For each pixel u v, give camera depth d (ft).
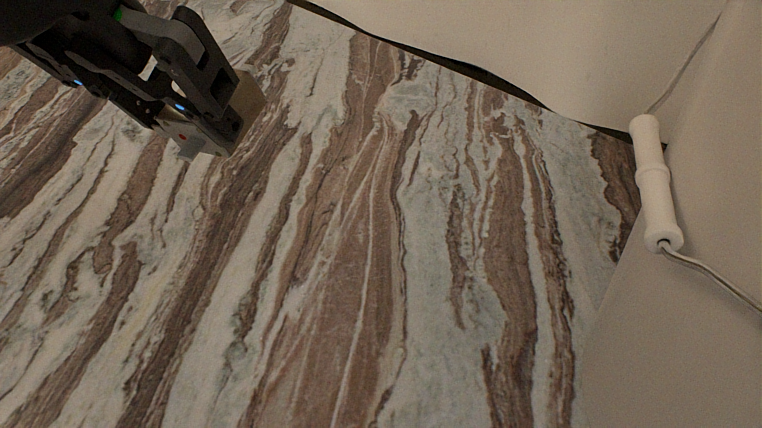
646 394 0.833
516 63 2.013
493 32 2.038
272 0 2.674
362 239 1.472
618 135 2.649
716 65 0.651
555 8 1.763
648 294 0.807
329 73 2.140
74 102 1.988
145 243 1.463
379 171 1.687
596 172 1.681
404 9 2.218
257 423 1.095
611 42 1.666
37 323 1.274
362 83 2.082
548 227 1.504
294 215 1.542
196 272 1.388
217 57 0.816
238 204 1.577
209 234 1.488
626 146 1.779
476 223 1.516
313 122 1.888
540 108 1.949
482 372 1.177
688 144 0.707
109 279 1.372
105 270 1.394
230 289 1.347
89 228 1.506
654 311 0.788
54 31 0.792
